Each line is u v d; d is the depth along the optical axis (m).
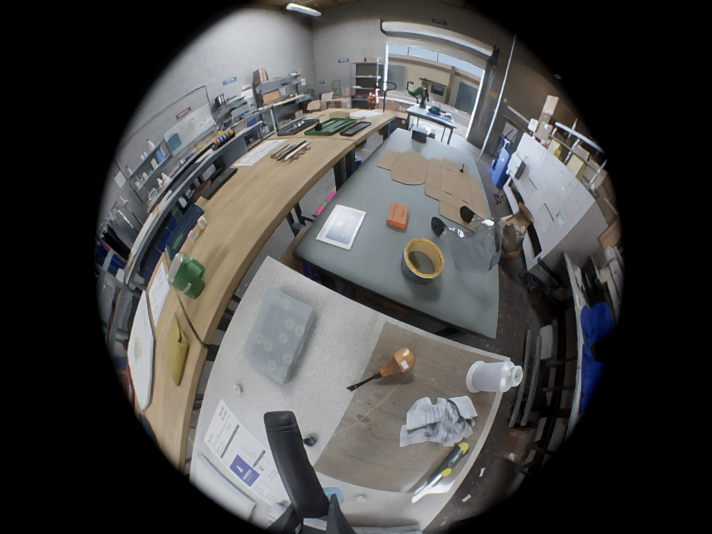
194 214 0.412
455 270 0.433
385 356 0.262
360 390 0.232
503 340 0.959
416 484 0.102
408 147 0.827
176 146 1.028
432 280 0.398
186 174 0.863
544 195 0.784
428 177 0.655
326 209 0.541
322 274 0.571
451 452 0.136
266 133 2.901
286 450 0.073
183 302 0.244
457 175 0.698
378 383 0.238
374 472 0.135
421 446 0.162
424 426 0.171
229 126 1.924
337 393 0.229
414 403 0.213
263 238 0.353
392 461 0.149
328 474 0.129
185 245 0.337
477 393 0.203
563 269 0.647
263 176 0.472
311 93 3.122
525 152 1.026
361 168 0.672
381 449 0.167
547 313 0.978
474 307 0.377
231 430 0.144
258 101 2.353
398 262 0.445
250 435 0.153
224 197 0.438
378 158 0.726
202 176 1.927
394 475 0.126
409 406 0.213
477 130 2.980
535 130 0.695
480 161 2.694
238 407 0.184
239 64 1.023
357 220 0.509
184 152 1.327
